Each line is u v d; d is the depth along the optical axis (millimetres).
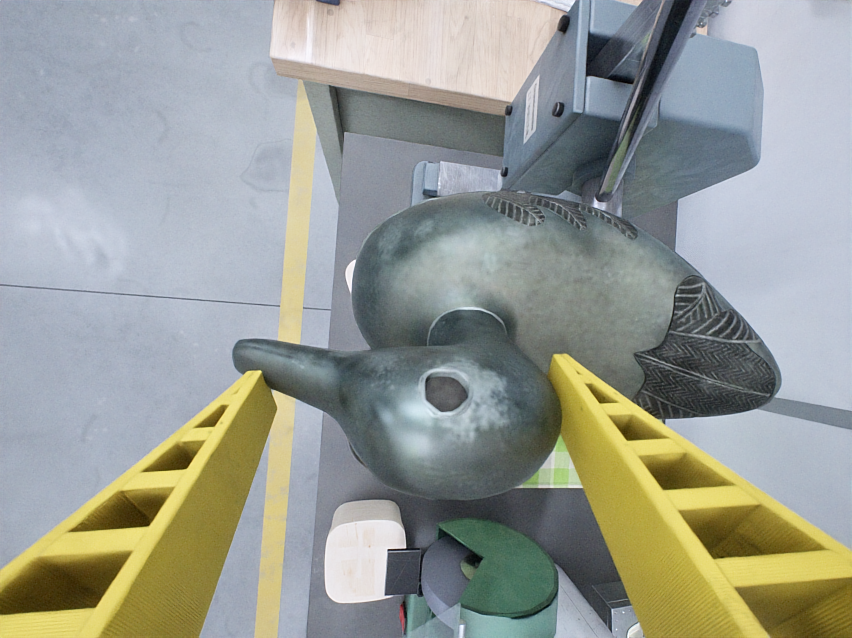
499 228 128
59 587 54
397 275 133
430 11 523
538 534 567
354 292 158
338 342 517
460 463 66
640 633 535
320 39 496
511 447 68
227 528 71
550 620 350
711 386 128
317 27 496
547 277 128
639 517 59
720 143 252
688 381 132
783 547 54
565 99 227
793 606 52
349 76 514
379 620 524
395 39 514
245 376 88
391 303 135
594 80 218
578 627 446
